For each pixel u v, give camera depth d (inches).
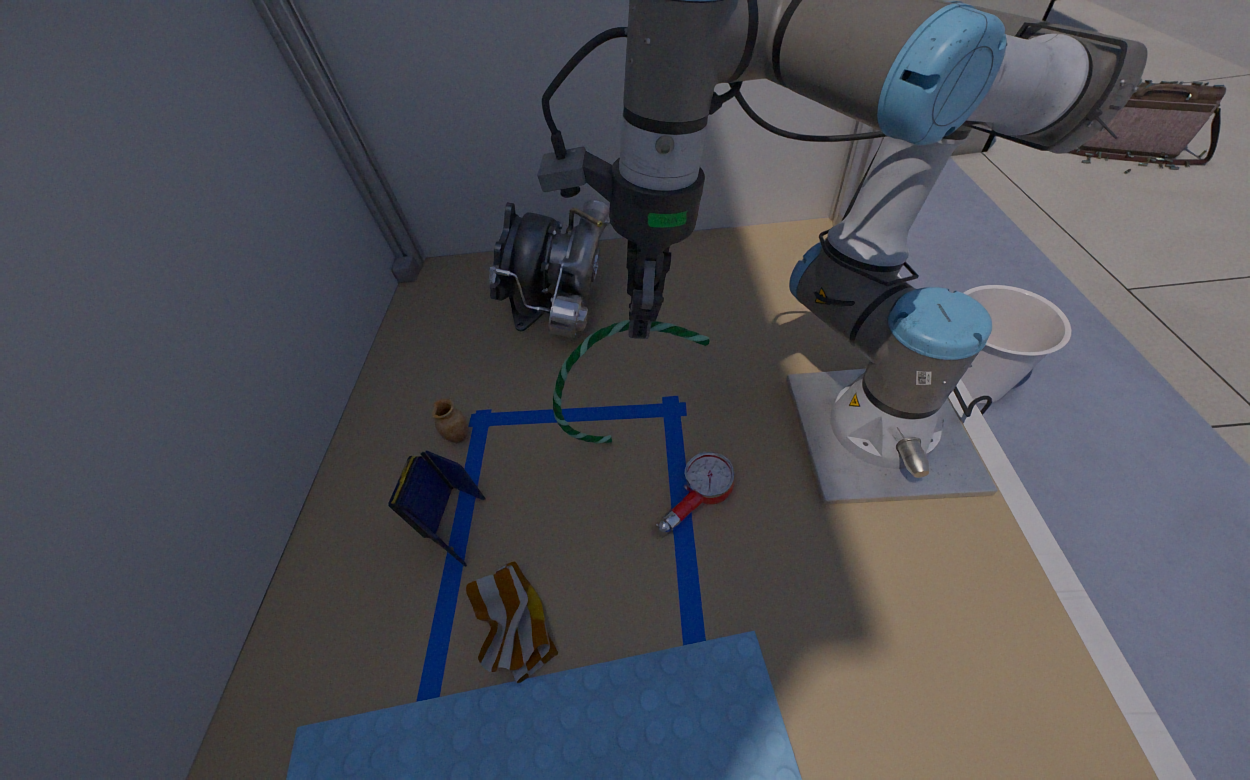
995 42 9.61
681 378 29.84
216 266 22.85
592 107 31.99
